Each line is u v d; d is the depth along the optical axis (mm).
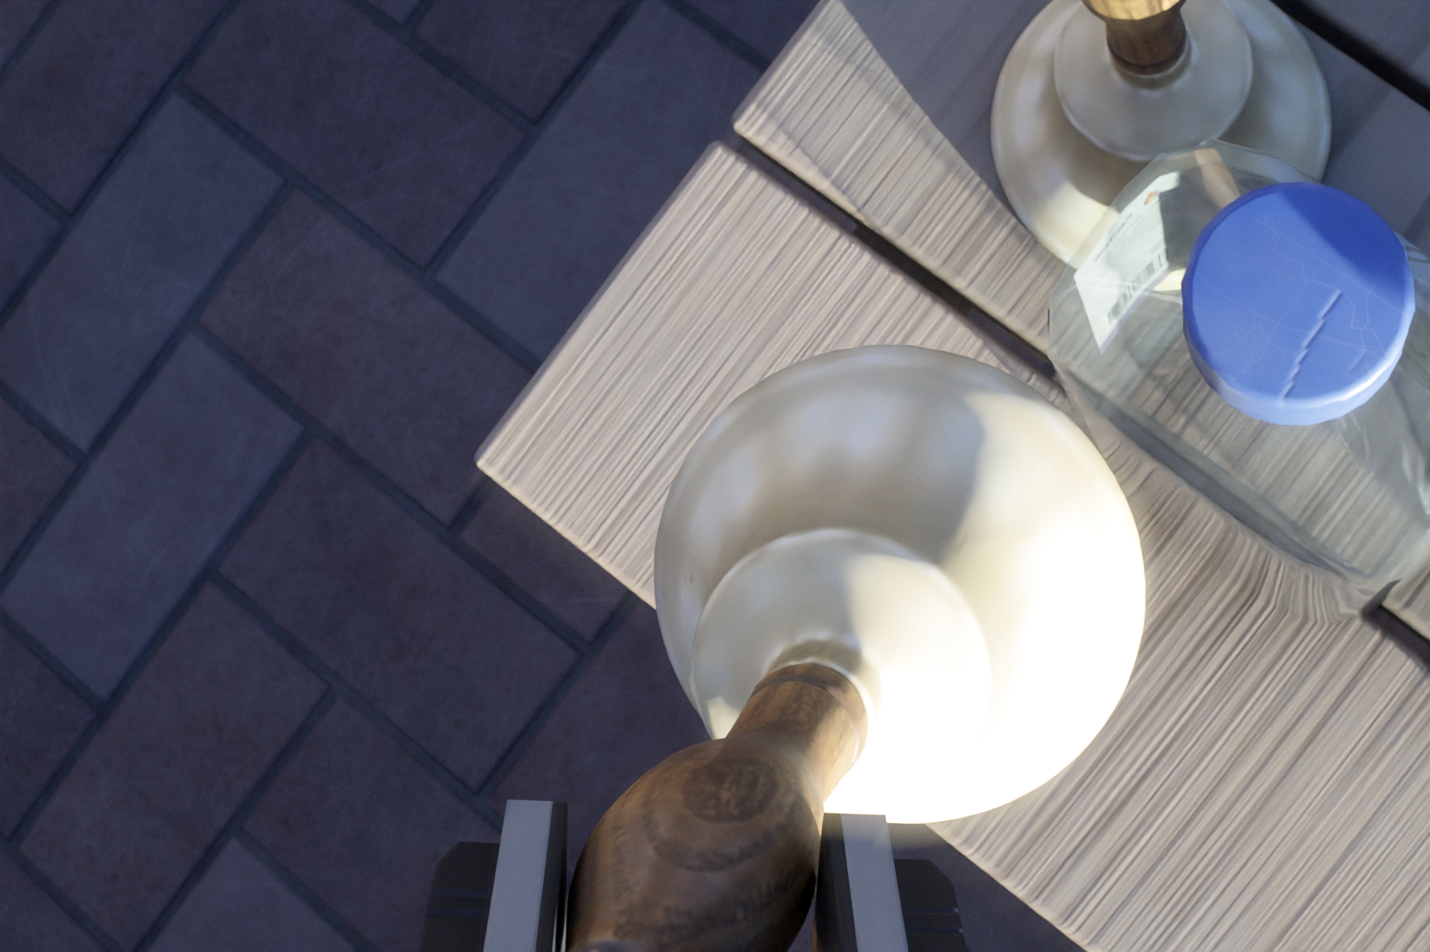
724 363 545
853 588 309
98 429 1272
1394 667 501
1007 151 527
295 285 1253
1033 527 340
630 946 215
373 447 1231
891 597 309
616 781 1179
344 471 1233
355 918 1204
